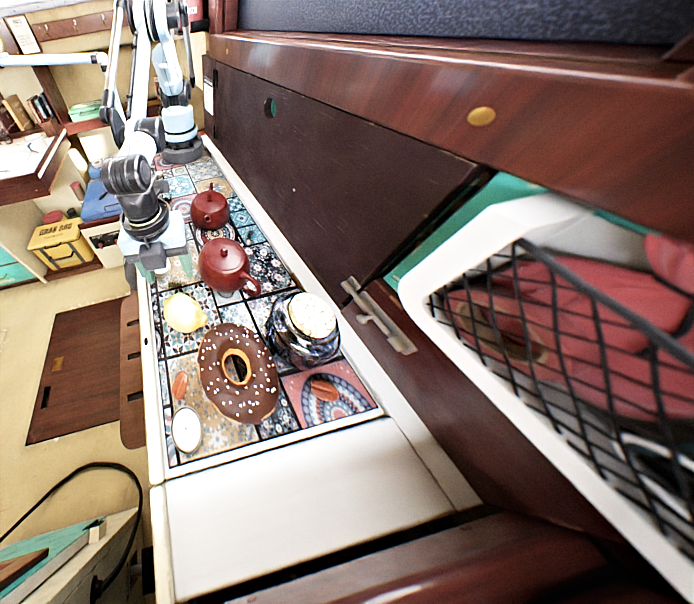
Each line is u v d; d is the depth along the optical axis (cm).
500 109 13.2
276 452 23.5
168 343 32.8
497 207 12.5
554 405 11.9
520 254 14.4
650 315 10.2
